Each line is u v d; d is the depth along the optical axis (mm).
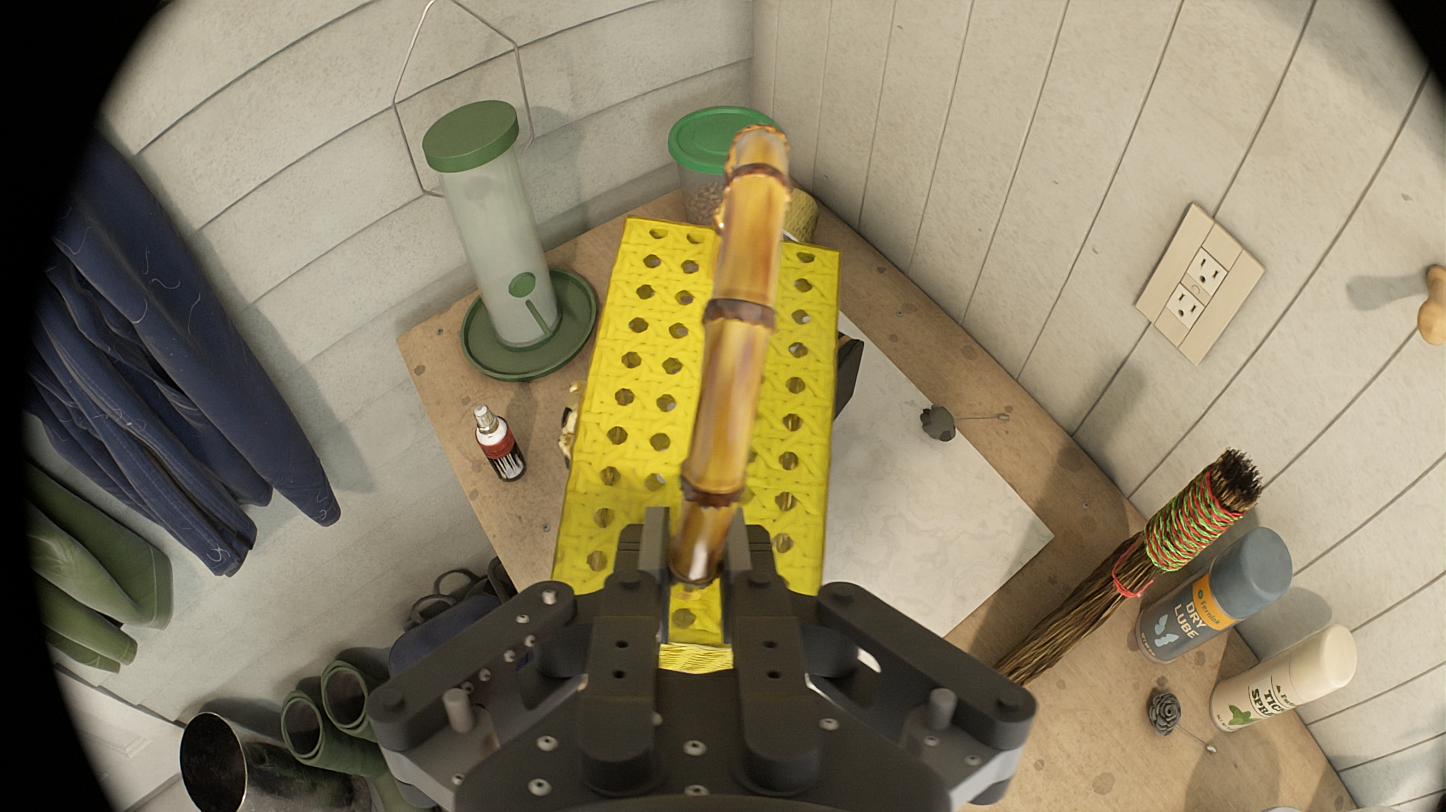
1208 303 430
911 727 126
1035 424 655
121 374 385
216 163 405
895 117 620
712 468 138
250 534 597
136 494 466
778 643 130
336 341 649
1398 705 373
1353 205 288
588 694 112
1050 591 570
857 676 158
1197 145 375
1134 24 357
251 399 522
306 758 905
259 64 377
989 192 578
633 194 811
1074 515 607
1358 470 367
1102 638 548
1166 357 502
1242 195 364
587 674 117
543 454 616
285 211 501
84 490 459
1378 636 386
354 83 461
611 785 97
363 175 541
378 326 690
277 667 947
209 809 740
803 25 640
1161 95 376
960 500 607
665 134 762
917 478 616
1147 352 518
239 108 390
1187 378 492
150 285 371
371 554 948
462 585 1188
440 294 723
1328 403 374
